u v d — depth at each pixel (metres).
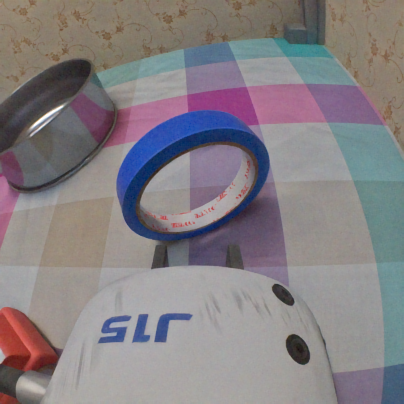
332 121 0.170
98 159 0.268
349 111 0.165
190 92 0.259
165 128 0.109
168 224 0.176
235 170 0.194
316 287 0.134
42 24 0.290
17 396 0.059
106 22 0.286
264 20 0.231
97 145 0.268
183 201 0.203
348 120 0.163
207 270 0.057
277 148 0.185
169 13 0.260
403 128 0.116
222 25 0.260
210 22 0.261
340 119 0.167
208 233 0.183
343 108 0.169
